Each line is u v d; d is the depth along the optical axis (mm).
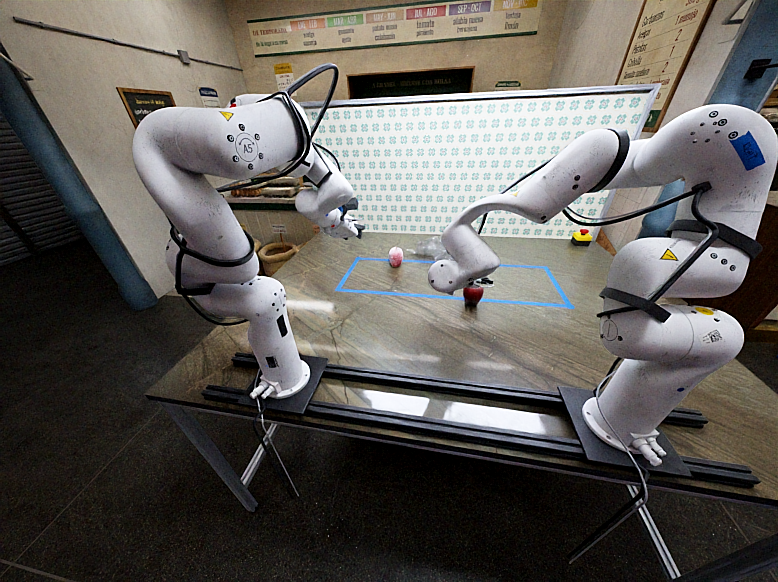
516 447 582
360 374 739
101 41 2195
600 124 1244
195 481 1352
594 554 1082
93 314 2600
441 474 1342
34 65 1846
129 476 1382
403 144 1437
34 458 1474
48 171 1959
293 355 661
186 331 2339
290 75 3674
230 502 1272
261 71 3707
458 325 944
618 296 432
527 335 890
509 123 1304
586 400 644
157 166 372
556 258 1346
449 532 1154
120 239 2432
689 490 533
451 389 697
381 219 1687
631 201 1742
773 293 1831
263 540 1153
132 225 2512
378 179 1559
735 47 1196
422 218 1636
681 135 372
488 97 1251
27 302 2823
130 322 2473
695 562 1054
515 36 3100
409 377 729
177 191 381
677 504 1209
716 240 384
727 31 1214
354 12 3212
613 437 559
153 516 1237
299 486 1318
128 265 2467
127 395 1800
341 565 1080
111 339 2283
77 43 2053
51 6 1906
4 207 3555
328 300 1101
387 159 1492
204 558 1111
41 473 1408
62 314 2617
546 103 1239
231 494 1300
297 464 1403
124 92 2371
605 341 469
